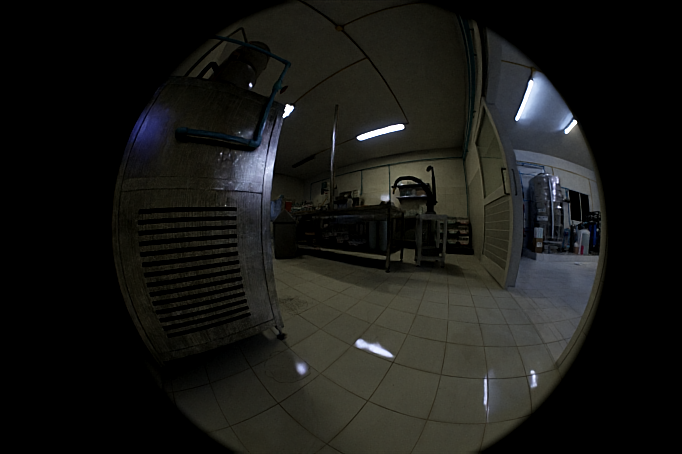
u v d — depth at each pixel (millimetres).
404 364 415
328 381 342
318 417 186
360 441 106
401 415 189
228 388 173
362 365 429
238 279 402
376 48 694
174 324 156
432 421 137
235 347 387
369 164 4405
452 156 2981
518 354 221
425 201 3567
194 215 265
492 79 351
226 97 223
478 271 1413
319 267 1822
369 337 605
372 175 4383
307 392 279
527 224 1980
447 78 947
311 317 759
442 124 2126
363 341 577
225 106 241
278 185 5243
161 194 149
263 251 491
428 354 446
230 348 368
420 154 3471
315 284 1269
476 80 583
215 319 302
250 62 246
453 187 3101
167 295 162
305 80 1217
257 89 1113
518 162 1820
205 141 238
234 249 395
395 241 4069
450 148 2967
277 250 2150
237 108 286
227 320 340
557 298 328
